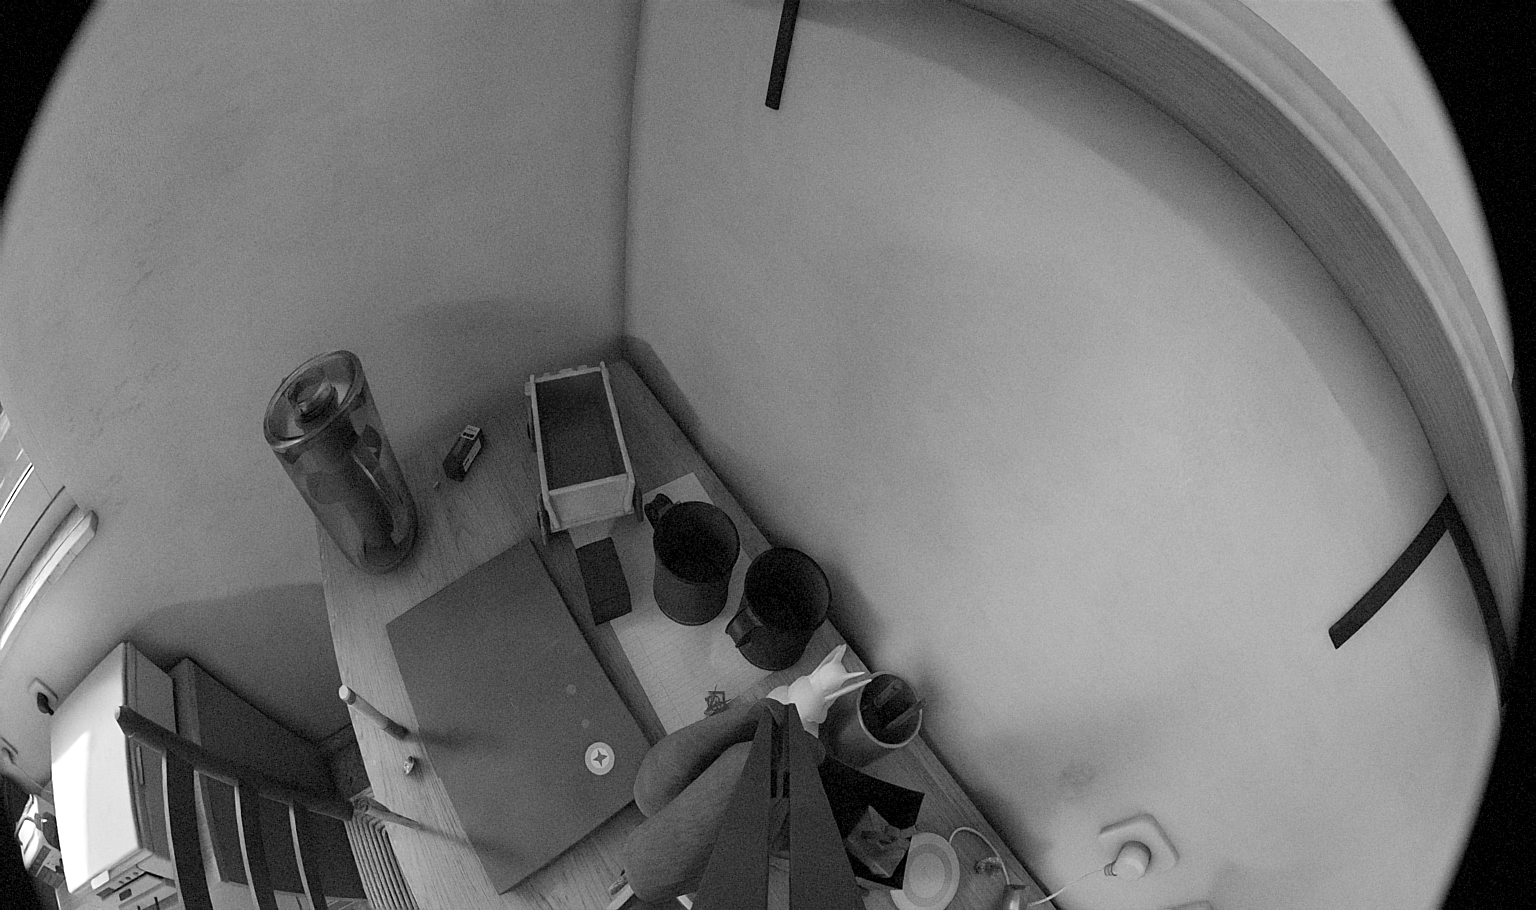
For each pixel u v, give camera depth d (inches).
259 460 18.86
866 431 19.28
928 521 18.28
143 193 6.05
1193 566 9.80
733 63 16.25
